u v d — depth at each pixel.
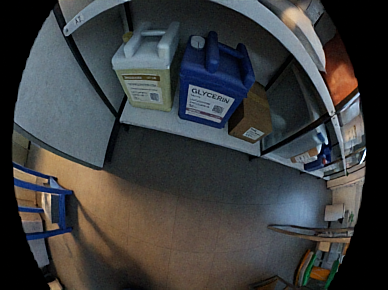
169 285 0.507
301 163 0.686
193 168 0.734
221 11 0.327
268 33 0.319
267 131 0.493
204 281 0.540
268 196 0.747
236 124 0.544
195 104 0.486
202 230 0.644
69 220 0.460
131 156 0.700
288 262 0.575
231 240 0.640
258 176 0.777
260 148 0.695
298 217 0.725
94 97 0.390
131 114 0.612
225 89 0.370
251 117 0.469
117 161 0.678
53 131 0.164
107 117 0.548
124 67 0.343
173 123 0.628
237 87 0.344
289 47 0.107
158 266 0.543
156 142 0.745
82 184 0.582
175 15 0.385
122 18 0.349
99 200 0.588
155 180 0.686
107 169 0.652
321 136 0.254
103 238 0.521
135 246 0.558
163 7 0.339
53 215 0.265
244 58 0.318
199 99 0.452
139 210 0.626
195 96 0.440
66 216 0.458
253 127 0.509
